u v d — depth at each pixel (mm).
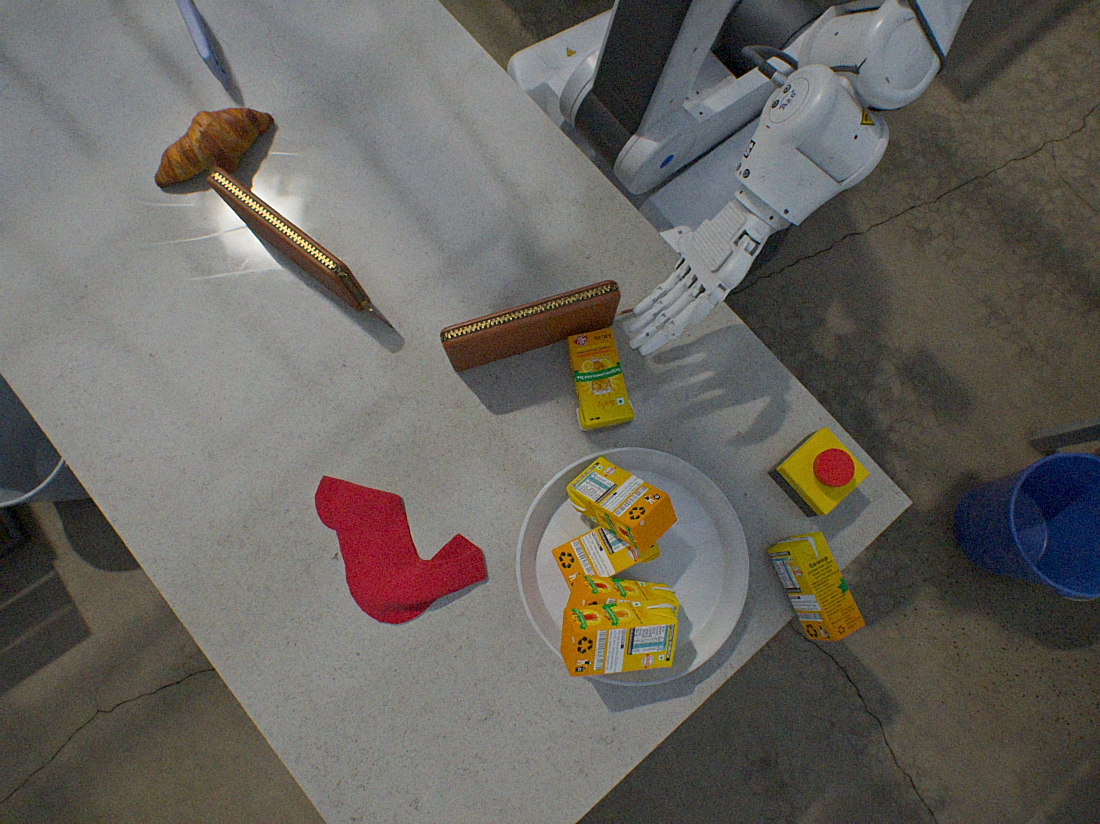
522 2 1762
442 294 844
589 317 774
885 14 570
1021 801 1401
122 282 843
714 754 1413
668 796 1396
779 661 1450
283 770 1399
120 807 1383
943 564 1492
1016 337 1596
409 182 873
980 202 1663
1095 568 1348
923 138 1695
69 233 856
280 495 794
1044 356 1587
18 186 867
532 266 852
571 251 856
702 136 1203
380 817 728
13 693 1425
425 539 786
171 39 911
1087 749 1421
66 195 866
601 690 755
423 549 783
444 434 810
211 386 819
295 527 787
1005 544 1315
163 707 1421
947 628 1466
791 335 1592
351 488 784
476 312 840
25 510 1498
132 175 872
